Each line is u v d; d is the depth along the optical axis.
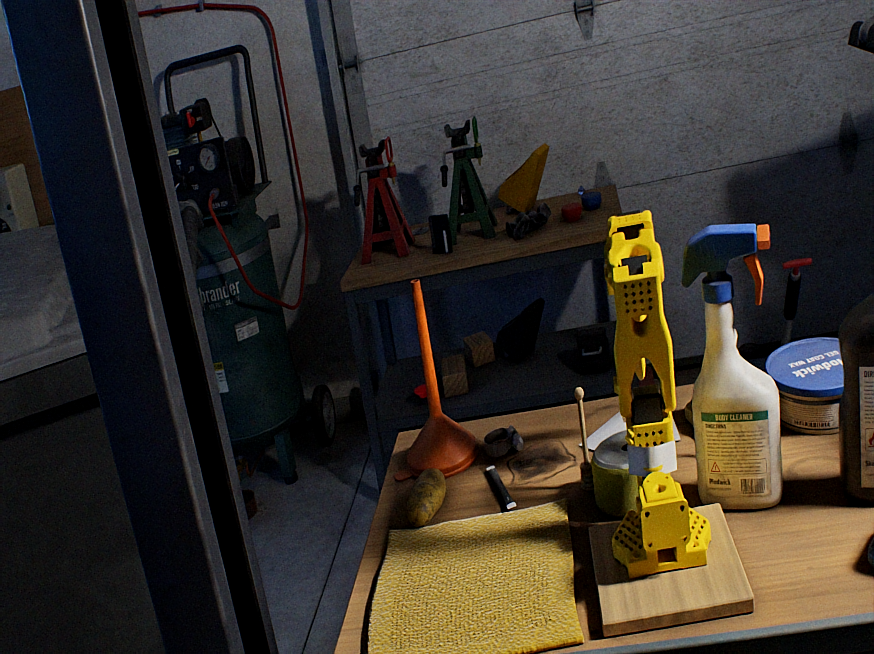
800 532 0.972
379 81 3.316
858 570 0.898
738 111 3.178
